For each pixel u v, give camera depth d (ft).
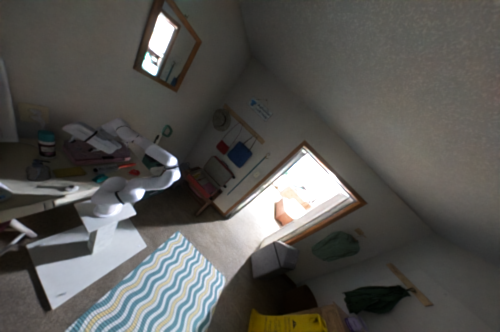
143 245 3.560
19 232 2.279
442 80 1.312
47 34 1.412
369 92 2.147
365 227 4.900
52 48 1.507
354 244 4.947
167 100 3.416
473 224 2.507
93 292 2.419
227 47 3.519
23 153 1.733
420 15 1.091
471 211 2.308
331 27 1.774
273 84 4.650
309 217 6.019
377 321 3.710
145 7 1.837
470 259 3.263
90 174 2.186
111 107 2.517
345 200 5.004
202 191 5.217
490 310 2.600
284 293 5.881
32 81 1.571
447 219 3.073
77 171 2.045
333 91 2.849
